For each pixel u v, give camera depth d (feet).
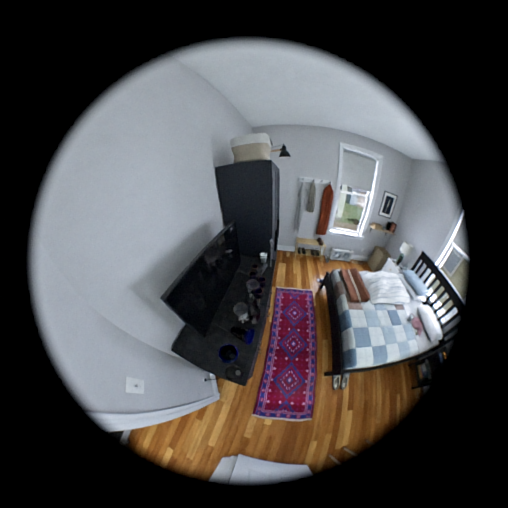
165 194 1.616
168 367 1.606
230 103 2.249
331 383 2.602
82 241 0.550
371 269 6.793
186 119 1.304
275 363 3.753
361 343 2.347
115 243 0.983
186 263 2.439
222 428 1.746
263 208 3.102
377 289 3.279
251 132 4.747
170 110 0.905
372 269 6.660
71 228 0.395
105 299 0.848
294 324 4.998
